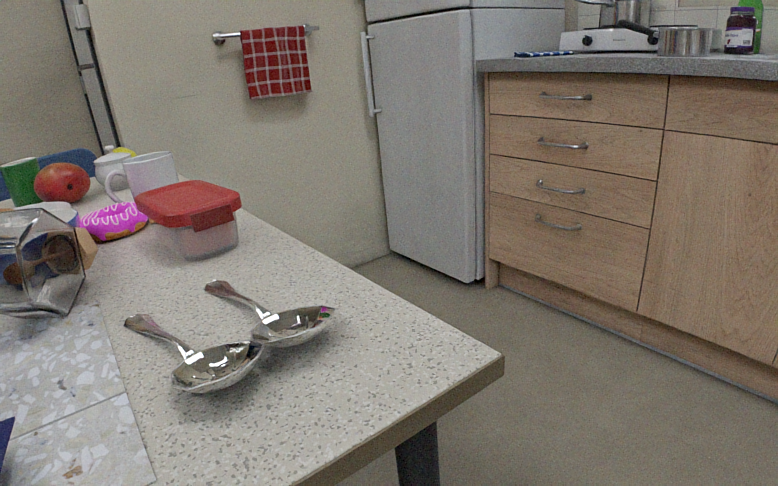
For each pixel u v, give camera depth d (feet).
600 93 4.164
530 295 6.046
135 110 4.888
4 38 6.487
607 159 4.342
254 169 5.941
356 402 0.997
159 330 1.288
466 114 5.310
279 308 1.404
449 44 5.088
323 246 6.946
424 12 5.254
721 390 4.160
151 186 2.315
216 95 5.369
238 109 5.579
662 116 3.784
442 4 4.957
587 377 4.563
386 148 6.714
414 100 5.878
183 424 0.974
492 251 6.040
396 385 1.036
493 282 6.377
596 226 4.689
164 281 1.660
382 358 1.131
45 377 1.153
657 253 4.247
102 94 4.979
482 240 6.184
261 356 1.183
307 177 6.435
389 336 1.215
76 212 1.831
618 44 4.619
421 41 5.415
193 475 0.845
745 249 3.584
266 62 5.351
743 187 3.447
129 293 1.594
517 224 5.540
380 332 1.236
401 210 6.939
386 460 3.863
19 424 0.986
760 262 3.516
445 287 6.530
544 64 4.381
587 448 3.763
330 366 1.120
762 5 3.971
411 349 1.154
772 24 4.158
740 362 4.094
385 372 1.081
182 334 1.314
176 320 1.391
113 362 1.199
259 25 5.401
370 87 6.263
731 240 3.657
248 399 1.035
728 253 3.710
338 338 1.227
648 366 4.608
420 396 0.996
